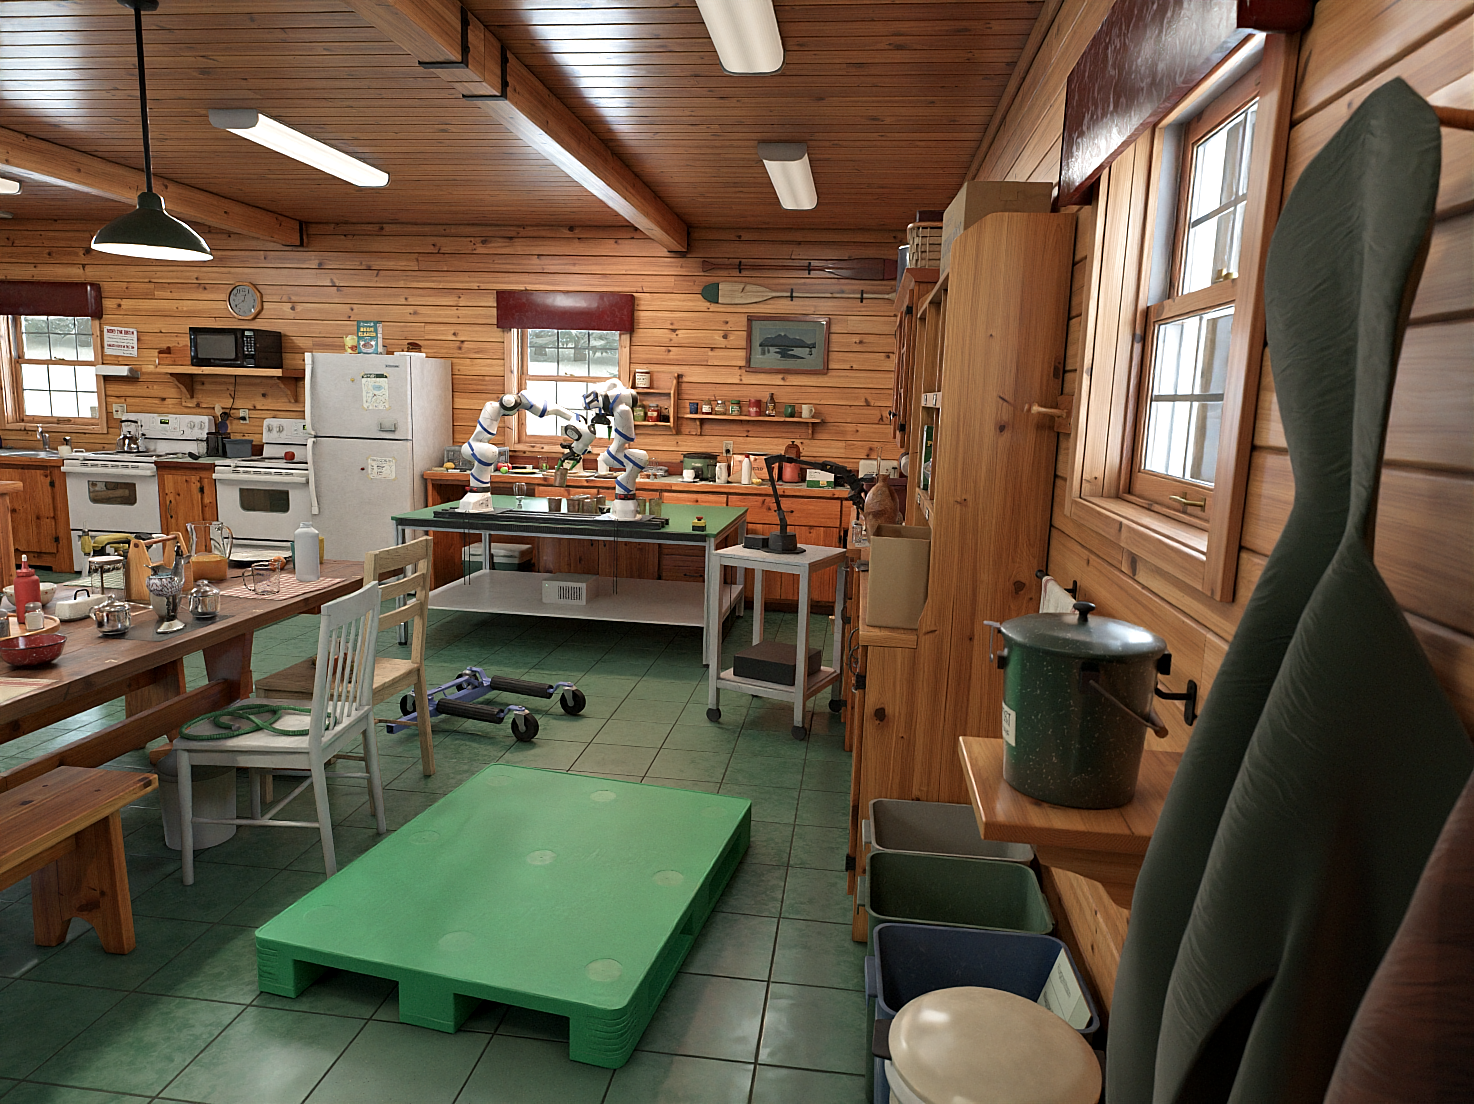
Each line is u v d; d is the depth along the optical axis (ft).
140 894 9.213
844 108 13.026
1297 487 2.791
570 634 19.538
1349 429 2.610
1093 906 6.061
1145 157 6.558
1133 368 6.747
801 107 13.047
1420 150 2.187
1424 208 2.109
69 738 13.078
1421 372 2.793
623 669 17.200
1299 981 2.463
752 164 16.350
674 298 23.133
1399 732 2.388
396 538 17.946
